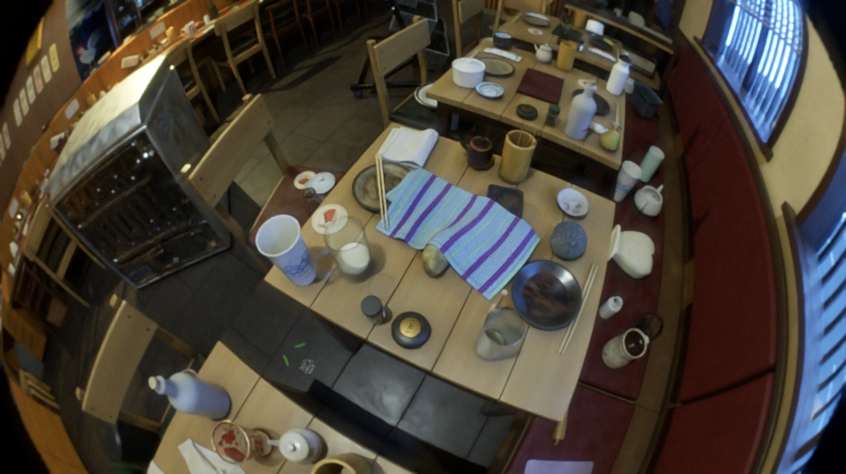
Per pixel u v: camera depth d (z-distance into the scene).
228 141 0.865
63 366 0.960
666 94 1.747
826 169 0.198
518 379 0.572
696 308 0.758
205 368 0.562
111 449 0.560
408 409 1.153
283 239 0.634
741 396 0.368
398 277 0.691
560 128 0.971
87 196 0.789
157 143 0.886
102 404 0.426
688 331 0.811
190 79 1.841
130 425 0.774
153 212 1.090
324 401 1.160
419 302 0.661
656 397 0.767
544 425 0.734
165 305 1.344
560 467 0.659
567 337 0.613
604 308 0.869
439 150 0.899
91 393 0.393
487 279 0.679
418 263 0.709
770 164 0.514
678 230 1.117
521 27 1.488
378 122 2.057
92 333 1.175
